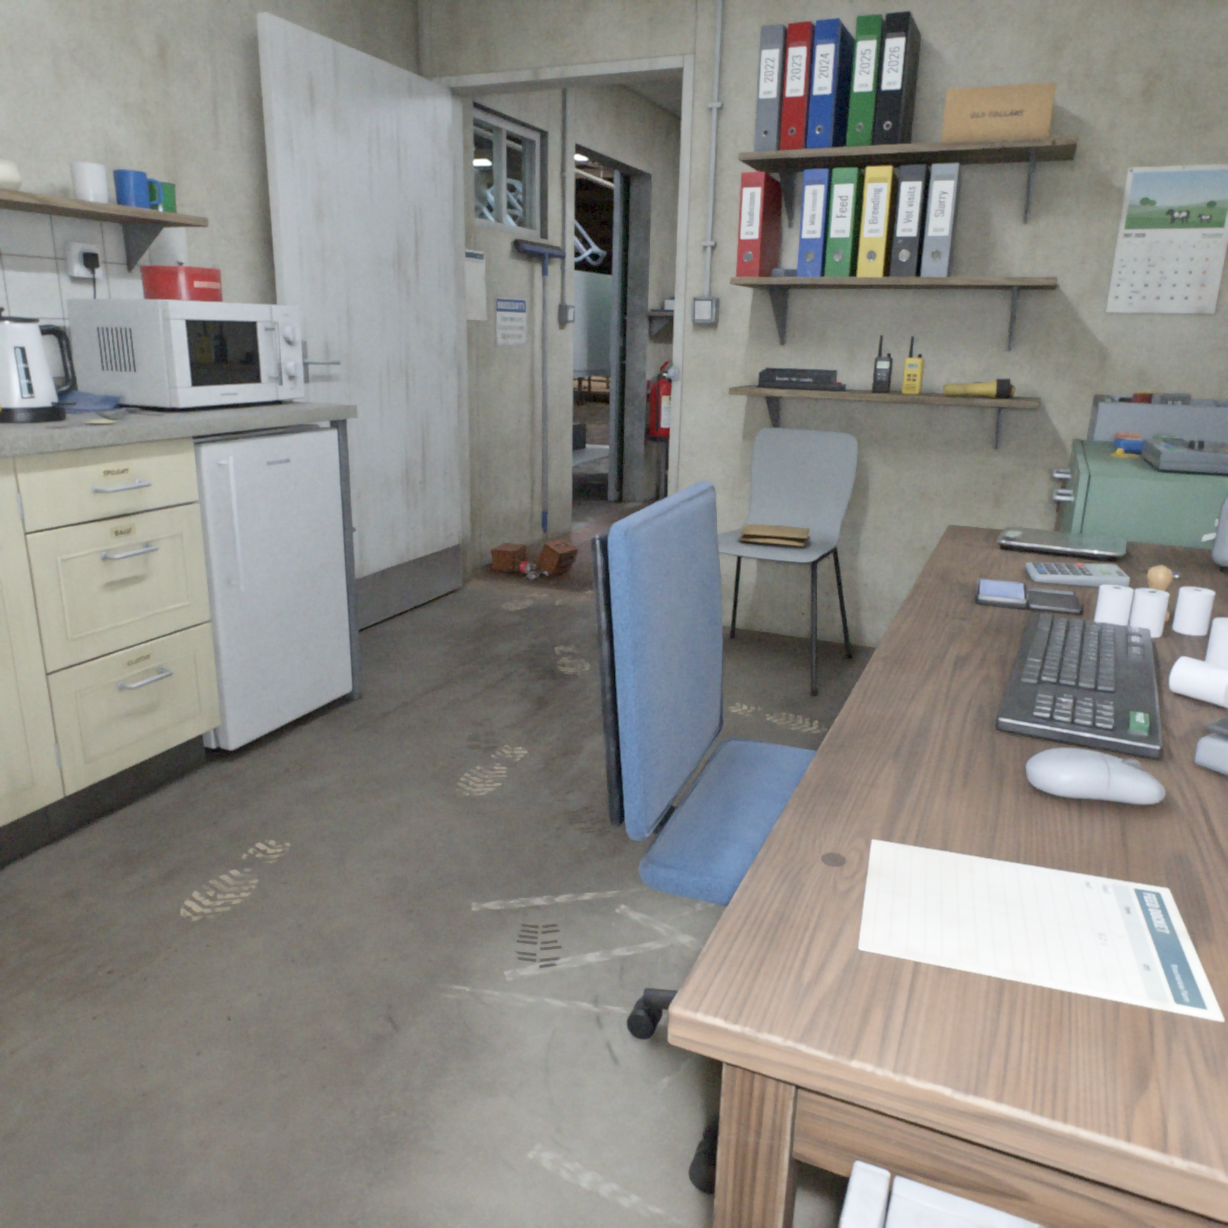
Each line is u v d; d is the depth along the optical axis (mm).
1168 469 2033
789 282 3137
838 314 3389
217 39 2904
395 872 2072
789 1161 597
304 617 2728
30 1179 1315
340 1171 1338
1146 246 2976
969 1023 564
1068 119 2978
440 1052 1562
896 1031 557
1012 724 976
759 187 3108
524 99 4525
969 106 2863
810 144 3040
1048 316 3131
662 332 6493
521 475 4972
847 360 3415
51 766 2065
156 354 2399
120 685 2193
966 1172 554
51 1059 1529
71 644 2071
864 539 3547
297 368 2729
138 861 2092
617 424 6435
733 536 3345
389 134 3455
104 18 2566
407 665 3335
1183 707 1061
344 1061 1538
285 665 2682
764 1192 604
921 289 3262
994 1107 505
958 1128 516
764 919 660
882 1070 528
